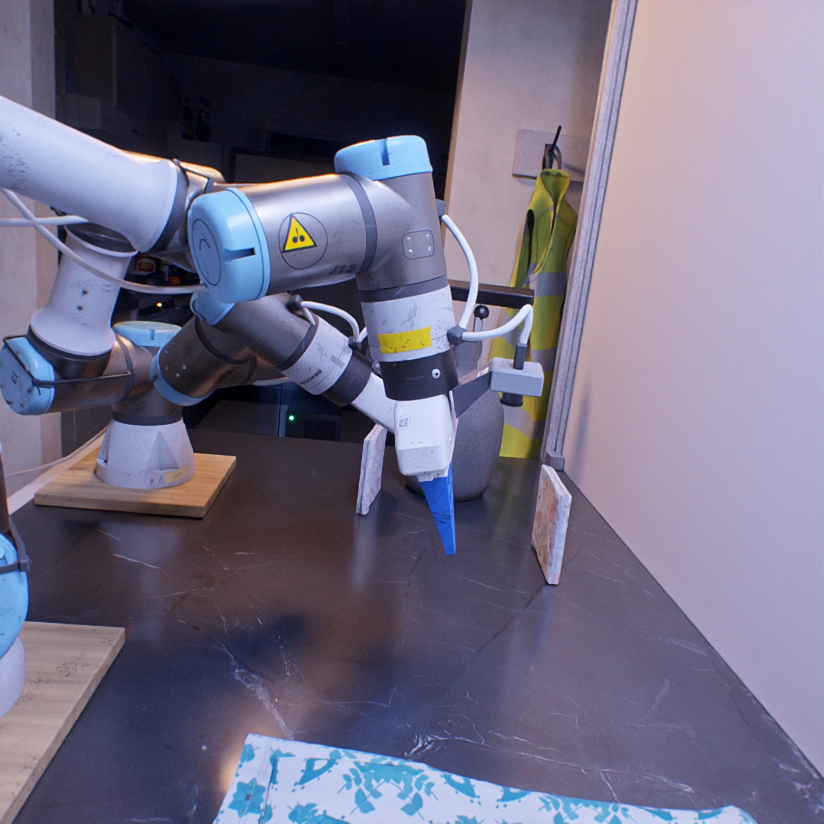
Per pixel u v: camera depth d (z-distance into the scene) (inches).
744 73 28.41
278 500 36.86
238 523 33.39
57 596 25.31
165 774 17.69
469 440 37.87
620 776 19.41
